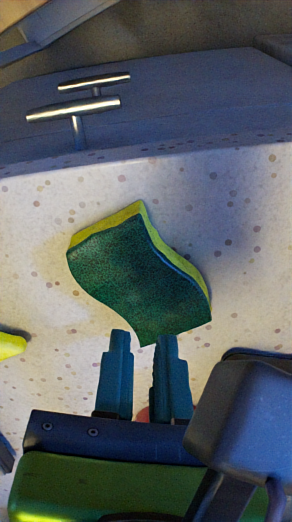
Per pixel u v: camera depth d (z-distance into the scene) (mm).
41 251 332
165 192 303
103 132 445
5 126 558
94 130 458
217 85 580
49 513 121
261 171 292
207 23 1018
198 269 337
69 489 130
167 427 164
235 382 84
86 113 383
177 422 178
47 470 136
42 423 156
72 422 159
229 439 77
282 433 79
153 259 302
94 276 311
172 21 1018
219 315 361
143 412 424
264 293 348
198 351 384
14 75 1100
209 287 346
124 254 301
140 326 335
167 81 653
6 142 481
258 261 331
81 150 403
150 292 317
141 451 151
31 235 324
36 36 910
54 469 136
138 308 327
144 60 931
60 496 127
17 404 437
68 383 414
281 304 353
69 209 312
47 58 1075
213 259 331
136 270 308
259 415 78
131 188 302
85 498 128
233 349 382
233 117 429
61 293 353
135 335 376
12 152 439
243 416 78
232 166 291
